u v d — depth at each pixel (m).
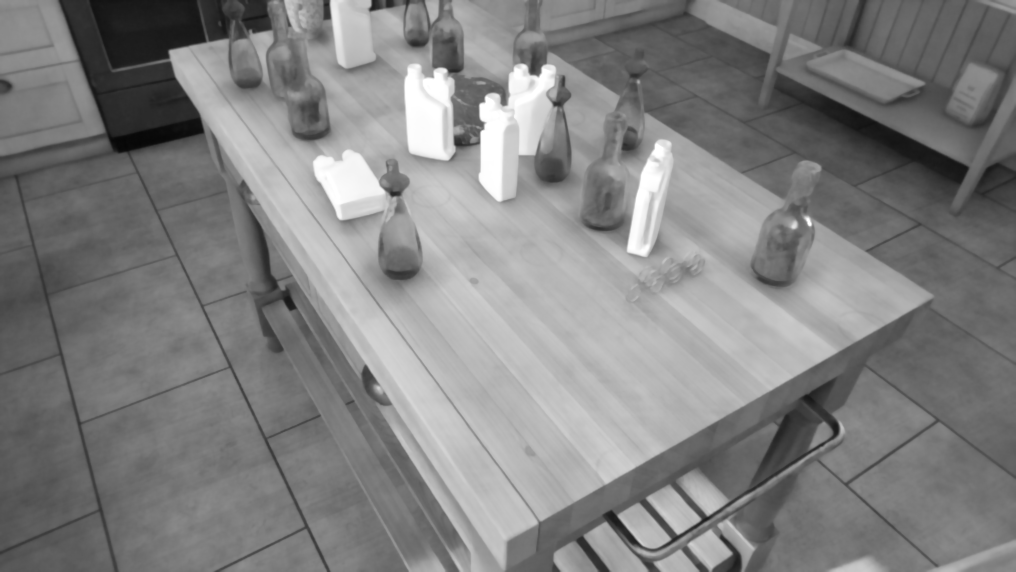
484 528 0.809
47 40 2.617
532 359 0.958
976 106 2.884
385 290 1.052
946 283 2.538
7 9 2.496
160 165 2.955
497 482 0.815
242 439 1.955
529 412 0.891
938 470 1.946
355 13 1.538
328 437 1.967
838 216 2.826
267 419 2.007
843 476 1.923
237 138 1.360
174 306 2.335
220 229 2.646
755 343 0.993
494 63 1.640
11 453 1.900
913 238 2.731
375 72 1.588
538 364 0.952
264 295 2.031
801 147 3.218
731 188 1.282
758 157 3.143
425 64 1.626
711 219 1.209
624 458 0.844
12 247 2.536
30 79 2.650
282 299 2.071
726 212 1.226
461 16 1.844
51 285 2.393
